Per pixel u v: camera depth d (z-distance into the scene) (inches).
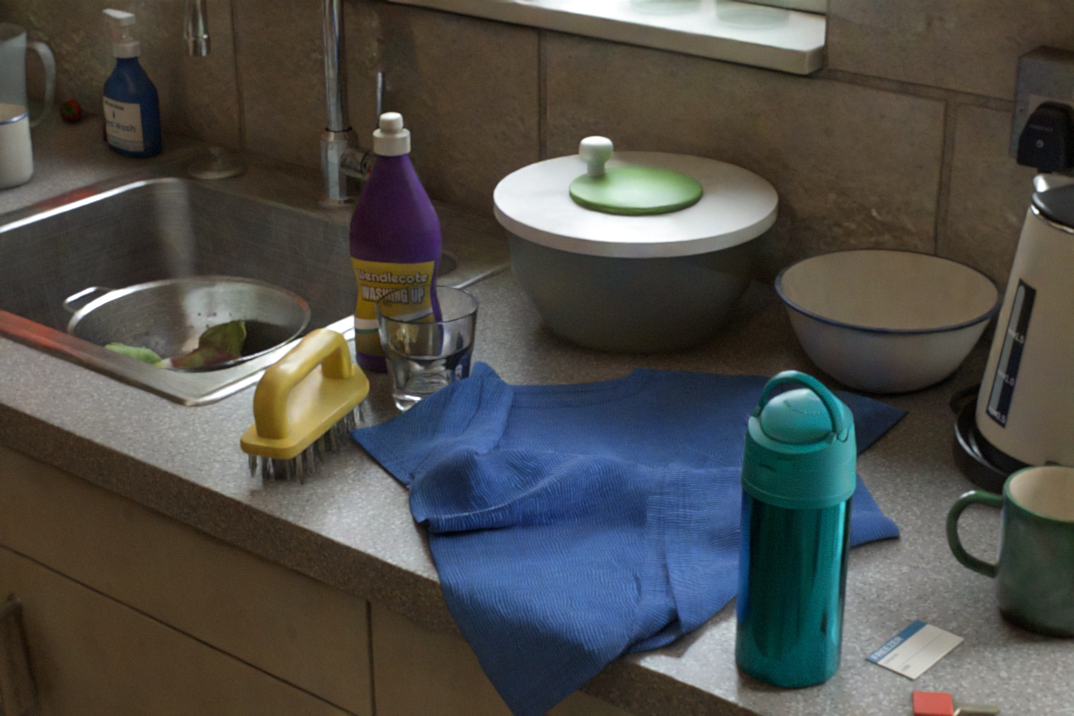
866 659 46.24
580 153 65.21
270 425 54.43
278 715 59.31
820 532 43.36
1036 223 51.80
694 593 48.08
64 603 65.26
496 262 71.97
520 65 74.15
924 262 63.87
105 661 64.81
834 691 44.99
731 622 47.93
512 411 59.49
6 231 76.42
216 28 84.65
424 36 76.86
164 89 88.34
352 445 57.59
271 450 54.38
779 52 65.31
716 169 67.29
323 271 77.98
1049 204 51.49
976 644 46.86
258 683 59.42
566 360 63.52
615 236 60.79
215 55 85.29
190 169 82.53
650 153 69.13
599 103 72.29
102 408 60.21
